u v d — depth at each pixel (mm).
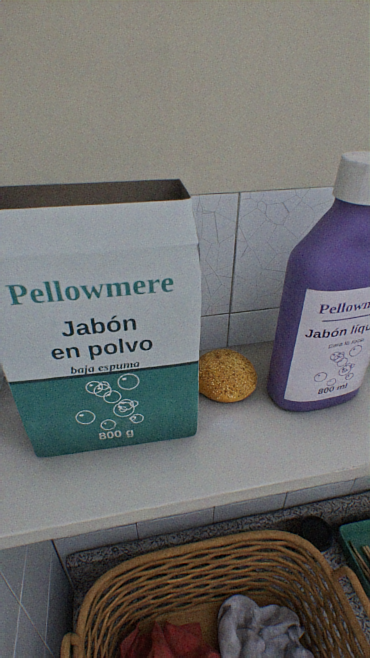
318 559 629
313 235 329
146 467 364
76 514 327
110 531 718
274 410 422
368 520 806
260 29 321
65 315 285
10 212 242
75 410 342
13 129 325
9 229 246
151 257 270
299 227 435
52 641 618
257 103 353
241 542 661
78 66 310
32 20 289
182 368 335
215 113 350
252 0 309
